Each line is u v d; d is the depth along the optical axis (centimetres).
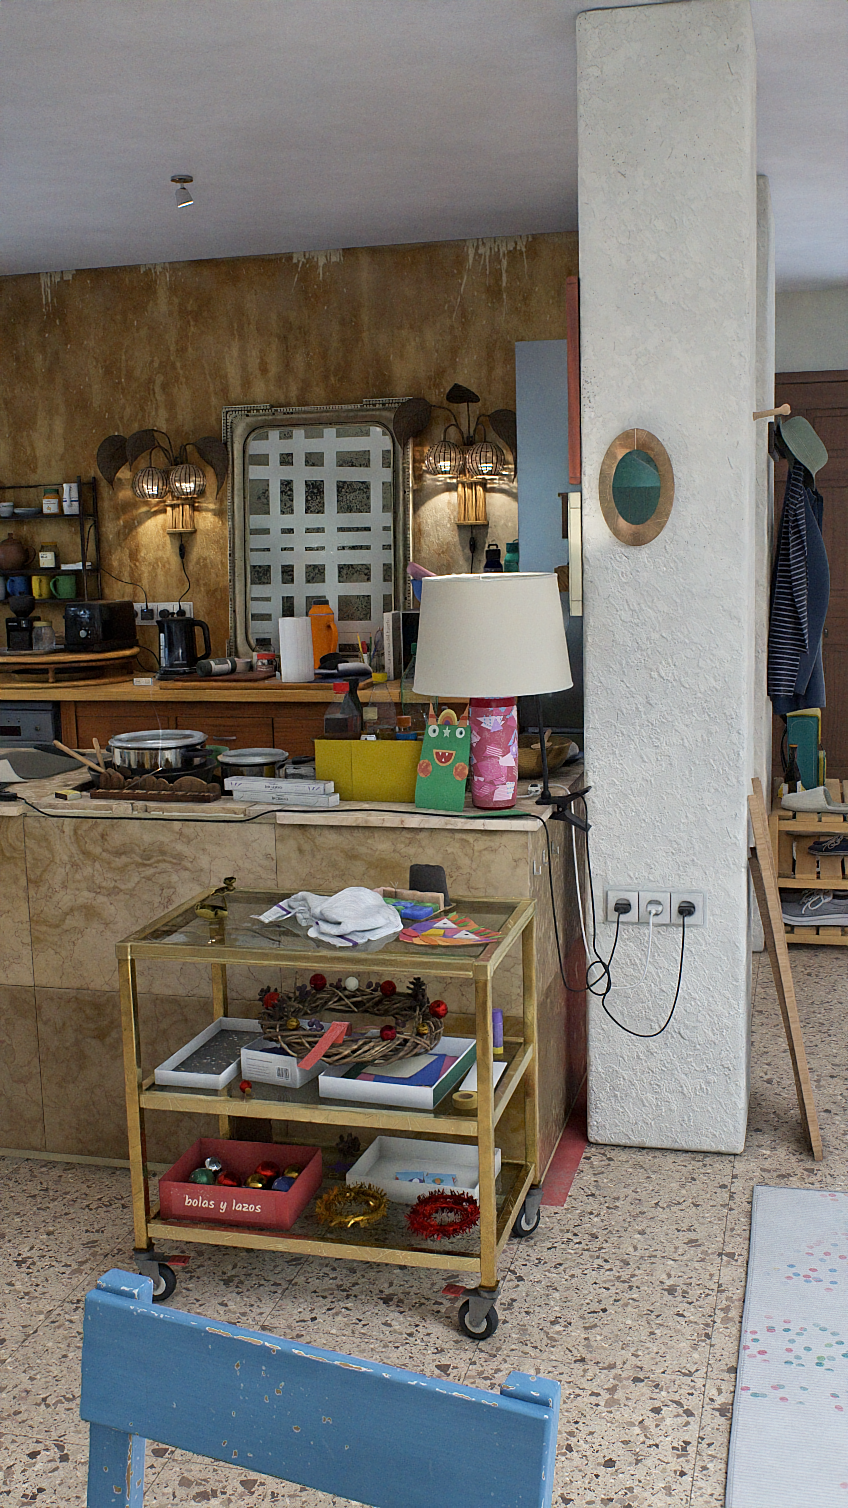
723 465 309.1
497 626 290.2
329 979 312.8
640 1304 268.8
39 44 315.2
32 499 602.5
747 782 319.4
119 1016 327.1
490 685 290.6
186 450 571.8
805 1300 267.3
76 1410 239.7
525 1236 296.1
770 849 339.7
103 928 324.9
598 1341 256.8
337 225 513.2
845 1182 316.3
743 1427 229.9
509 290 541.3
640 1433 230.1
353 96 360.4
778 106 377.0
